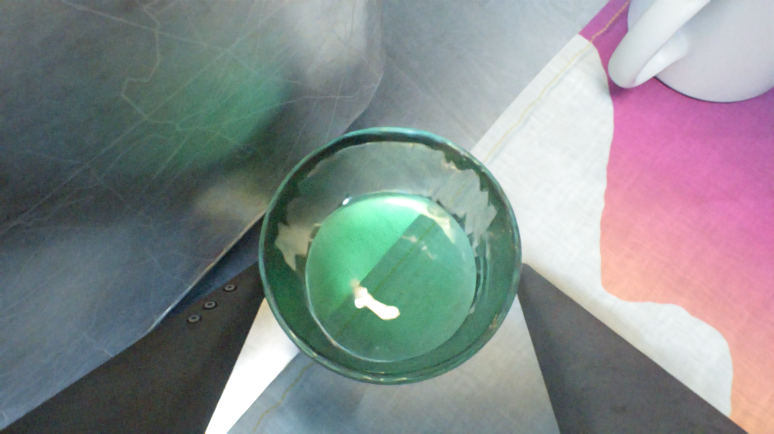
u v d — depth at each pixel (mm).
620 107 233
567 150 228
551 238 216
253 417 198
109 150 102
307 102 156
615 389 102
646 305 208
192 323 127
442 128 233
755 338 203
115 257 128
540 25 248
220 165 140
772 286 209
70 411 97
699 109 232
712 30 197
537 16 249
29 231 99
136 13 85
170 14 91
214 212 155
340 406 198
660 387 102
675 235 216
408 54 244
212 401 118
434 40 246
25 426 93
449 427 195
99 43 83
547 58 242
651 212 219
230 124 130
